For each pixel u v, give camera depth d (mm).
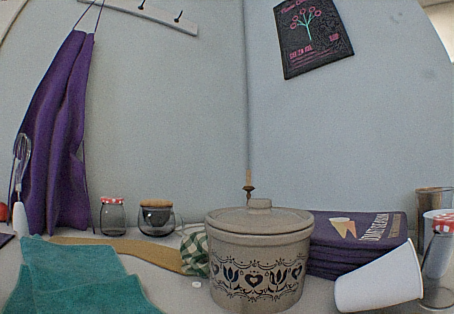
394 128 418
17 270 116
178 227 586
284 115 750
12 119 307
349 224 336
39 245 203
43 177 321
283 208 282
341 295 135
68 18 413
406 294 86
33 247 185
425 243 149
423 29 300
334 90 584
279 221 193
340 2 538
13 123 310
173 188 640
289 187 698
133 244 365
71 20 422
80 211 406
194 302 186
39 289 102
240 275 170
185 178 675
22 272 109
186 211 659
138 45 600
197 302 187
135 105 584
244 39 990
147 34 624
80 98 427
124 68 564
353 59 523
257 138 856
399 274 100
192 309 171
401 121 401
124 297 160
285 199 705
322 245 251
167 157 641
